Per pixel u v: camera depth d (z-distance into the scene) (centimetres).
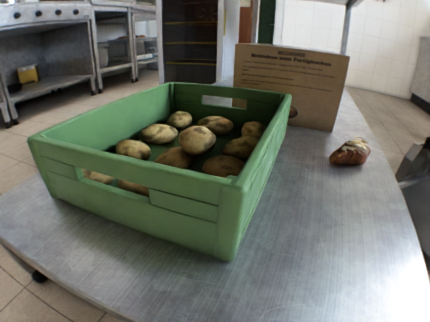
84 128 38.1
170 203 24.4
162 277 25.0
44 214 33.1
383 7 189.7
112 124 44.3
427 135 129.8
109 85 228.9
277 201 37.2
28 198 36.2
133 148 41.4
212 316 20.9
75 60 180.2
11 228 29.7
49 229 30.4
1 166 88.2
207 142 36.8
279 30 255.2
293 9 234.6
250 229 31.9
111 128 44.4
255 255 28.0
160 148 50.4
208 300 22.6
